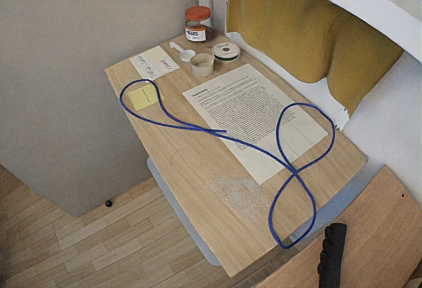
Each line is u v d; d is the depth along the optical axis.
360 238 0.339
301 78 0.435
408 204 0.360
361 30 0.278
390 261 0.304
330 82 0.408
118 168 1.126
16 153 0.678
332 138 0.501
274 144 0.502
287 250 1.005
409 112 0.331
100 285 0.985
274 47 0.463
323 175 0.457
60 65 0.602
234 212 0.424
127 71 0.659
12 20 0.396
